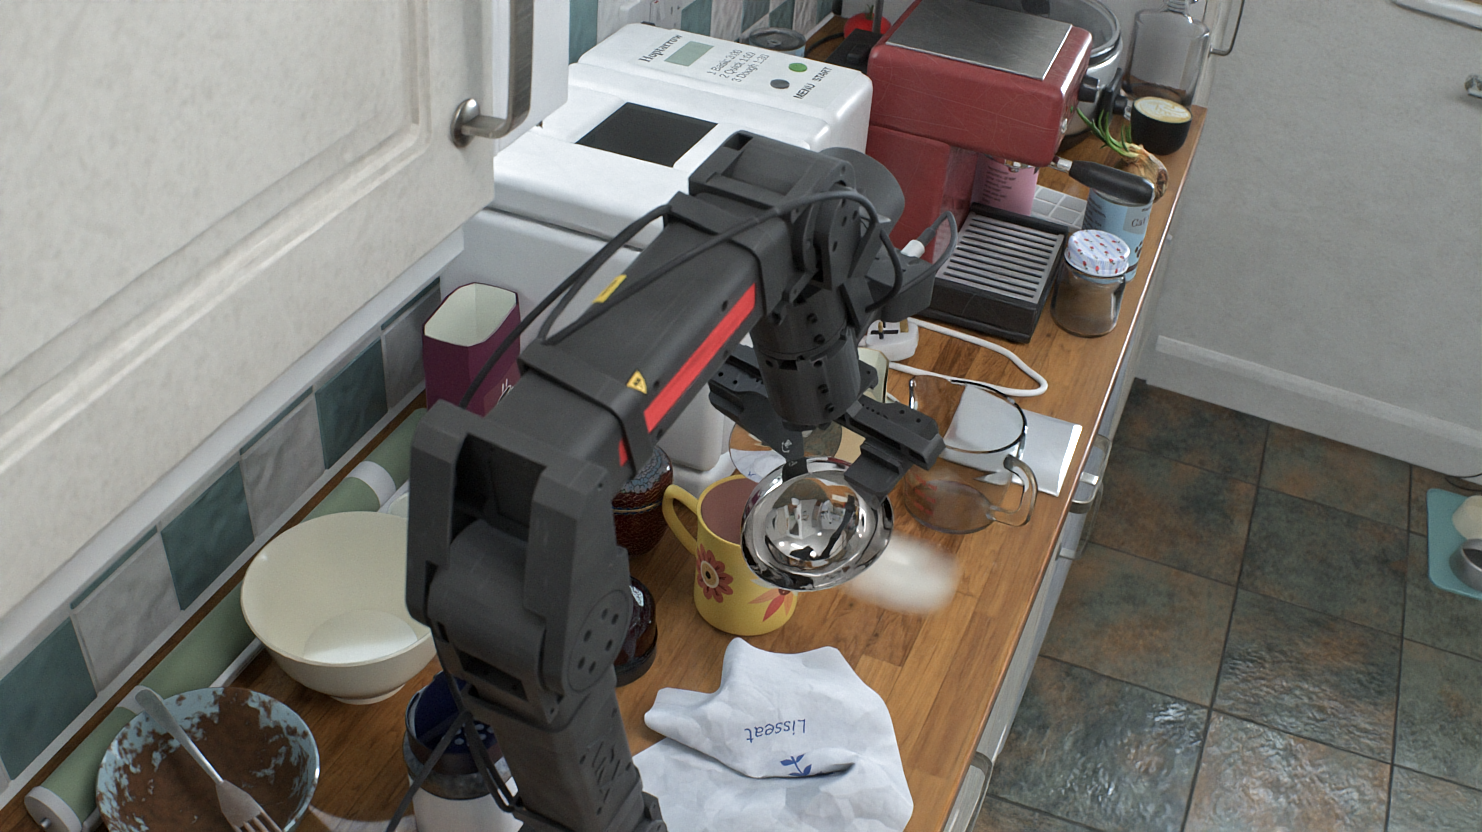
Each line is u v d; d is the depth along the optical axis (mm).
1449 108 2527
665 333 627
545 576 571
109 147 462
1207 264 2903
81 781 892
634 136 1347
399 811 674
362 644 1057
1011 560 1230
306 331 615
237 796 872
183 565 1065
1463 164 2572
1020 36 1430
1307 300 2855
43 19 414
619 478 614
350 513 1070
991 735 1656
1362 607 2551
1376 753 2254
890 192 812
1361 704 2346
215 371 559
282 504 1182
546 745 659
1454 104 2519
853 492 966
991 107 1364
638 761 1013
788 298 723
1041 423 1393
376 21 594
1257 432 2979
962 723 1073
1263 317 2915
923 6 1474
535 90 758
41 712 937
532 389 600
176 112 491
